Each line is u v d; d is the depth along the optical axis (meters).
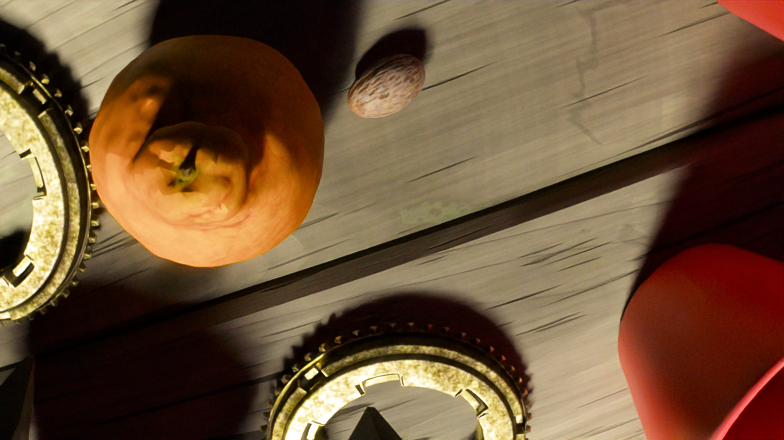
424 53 0.218
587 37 0.221
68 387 0.246
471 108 0.225
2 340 0.235
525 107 0.227
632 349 0.238
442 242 0.243
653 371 0.214
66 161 0.200
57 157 0.198
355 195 0.232
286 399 0.239
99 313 0.236
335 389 0.236
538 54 0.221
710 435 0.167
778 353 0.161
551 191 0.246
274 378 0.254
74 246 0.210
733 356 0.176
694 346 0.196
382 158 0.228
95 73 0.207
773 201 0.252
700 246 0.248
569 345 0.262
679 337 0.207
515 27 0.219
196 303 0.244
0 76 0.187
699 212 0.249
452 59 0.220
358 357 0.234
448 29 0.216
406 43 0.216
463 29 0.217
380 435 0.109
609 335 0.263
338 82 0.218
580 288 0.255
